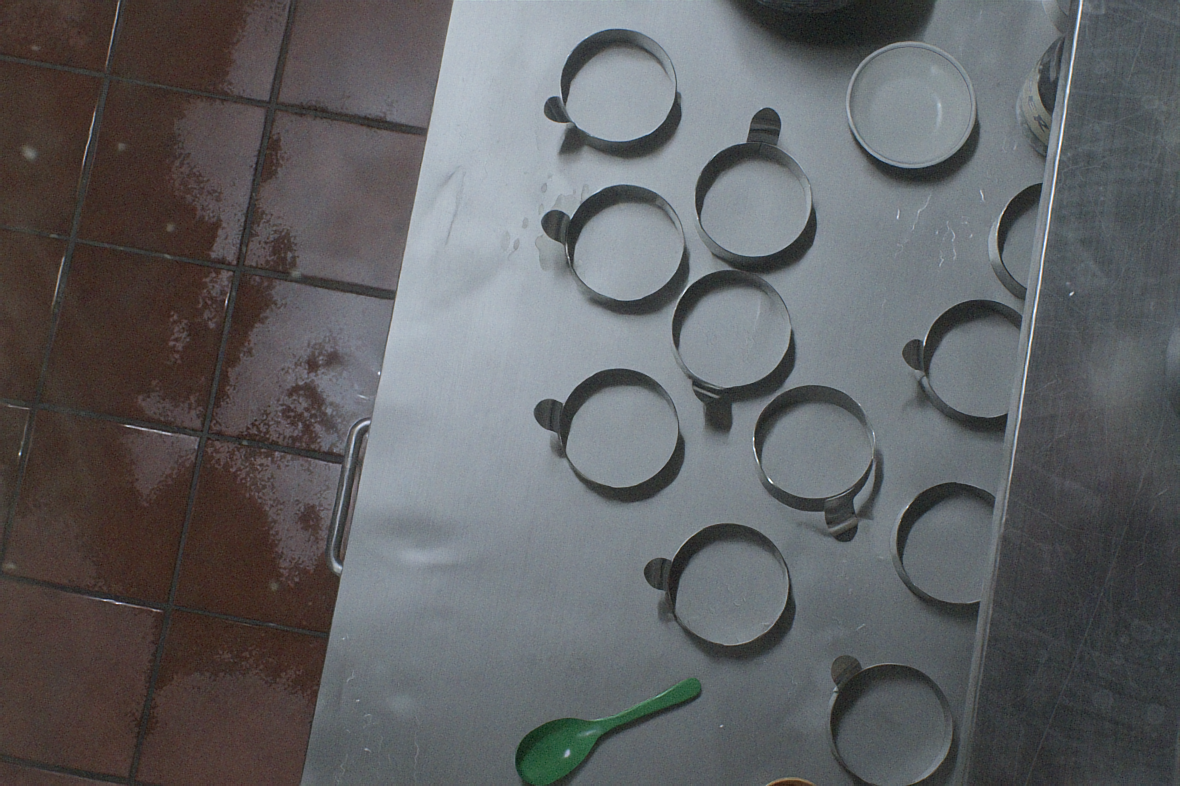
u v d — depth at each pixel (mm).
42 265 2393
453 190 1582
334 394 2368
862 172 1584
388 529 1543
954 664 1528
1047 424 969
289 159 2410
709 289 1570
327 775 1516
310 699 2317
